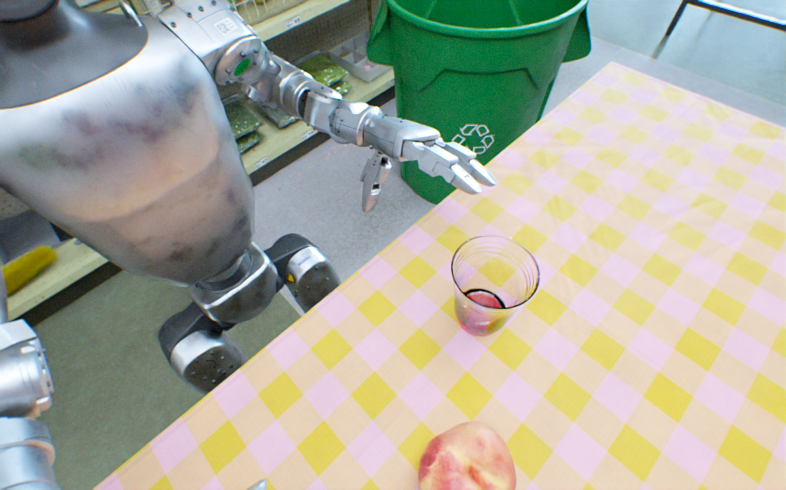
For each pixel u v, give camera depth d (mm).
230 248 535
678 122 711
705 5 2150
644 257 552
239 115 1662
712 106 731
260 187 1802
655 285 526
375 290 544
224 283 598
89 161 341
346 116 499
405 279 552
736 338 480
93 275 1495
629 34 2390
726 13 2107
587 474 406
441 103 1243
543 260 558
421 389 464
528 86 1193
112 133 344
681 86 2070
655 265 544
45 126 317
